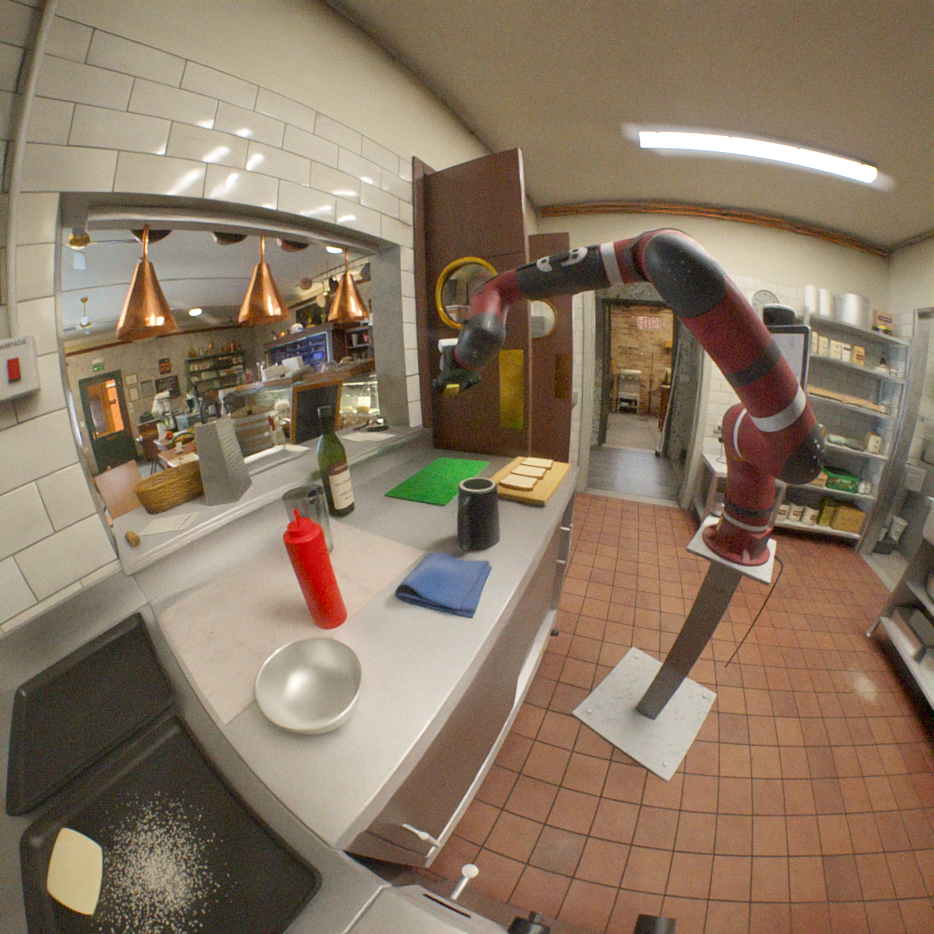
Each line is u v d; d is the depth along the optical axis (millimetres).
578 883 389
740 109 478
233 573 518
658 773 671
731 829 382
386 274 994
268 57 250
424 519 735
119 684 225
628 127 910
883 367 958
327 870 119
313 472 736
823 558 1469
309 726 252
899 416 941
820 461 322
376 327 1095
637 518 2417
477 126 1078
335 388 1207
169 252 2294
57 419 240
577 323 2428
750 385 333
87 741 127
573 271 502
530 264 553
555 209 2064
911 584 540
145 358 4891
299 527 366
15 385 147
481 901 236
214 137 295
